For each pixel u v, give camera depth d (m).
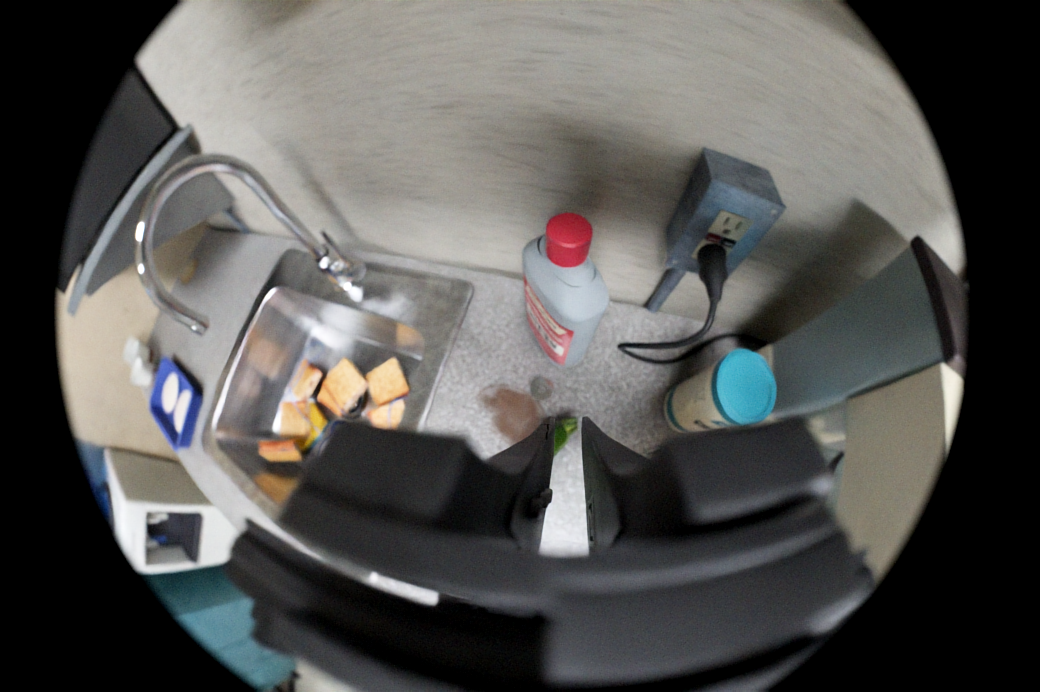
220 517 0.562
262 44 0.161
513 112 0.229
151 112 0.183
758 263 0.281
